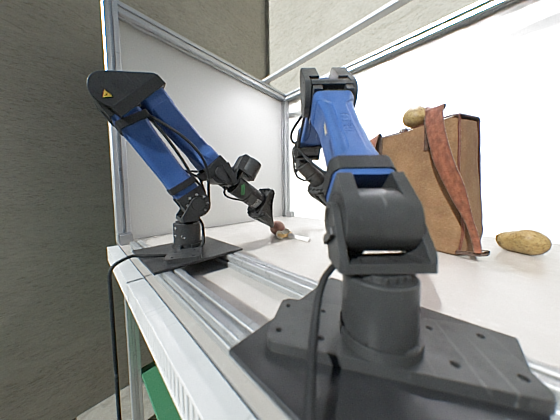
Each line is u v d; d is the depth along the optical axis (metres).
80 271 0.794
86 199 0.800
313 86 0.311
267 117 1.234
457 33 0.738
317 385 0.140
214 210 0.984
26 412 0.704
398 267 0.154
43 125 0.710
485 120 0.700
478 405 0.126
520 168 0.651
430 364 0.144
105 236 0.848
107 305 0.861
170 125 0.425
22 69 0.671
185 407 0.183
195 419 0.167
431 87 0.800
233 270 0.434
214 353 0.211
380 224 0.160
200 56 0.873
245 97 1.101
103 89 0.341
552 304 0.293
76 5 0.760
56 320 0.750
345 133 0.233
